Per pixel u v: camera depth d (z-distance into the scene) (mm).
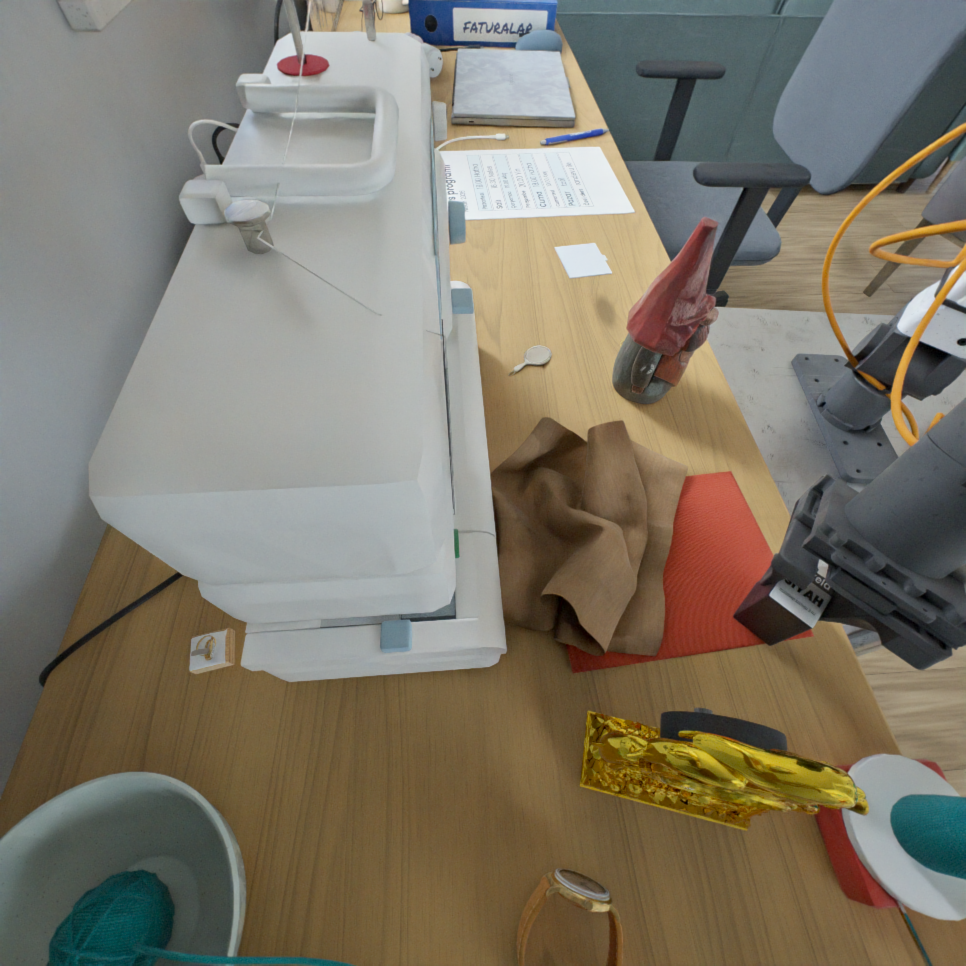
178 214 628
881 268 1915
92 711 334
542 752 328
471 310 417
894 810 279
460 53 979
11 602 368
